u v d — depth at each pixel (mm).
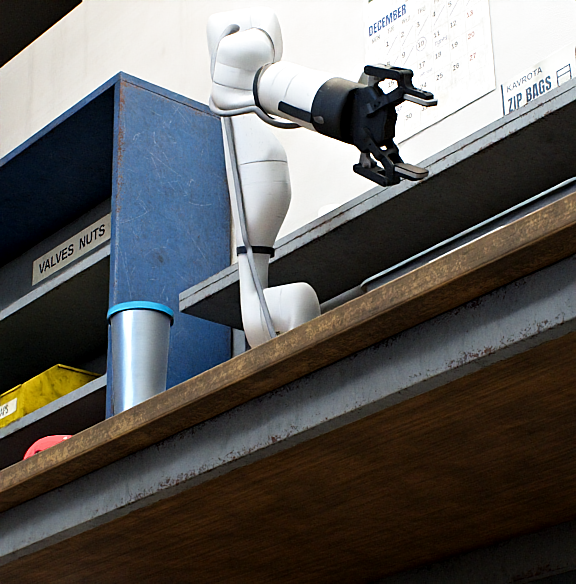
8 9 4566
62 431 3068
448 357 1557
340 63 3026
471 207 2543
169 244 3031
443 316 1577
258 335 2392
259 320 2385
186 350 2972
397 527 2240
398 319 1592
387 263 2720
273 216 2415
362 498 2116
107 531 2227
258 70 2121
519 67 2647
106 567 2395
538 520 2224
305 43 3130
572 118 2302
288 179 2435
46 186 3466
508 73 2664
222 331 3045
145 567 2400
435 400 1797
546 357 1690
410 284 1556
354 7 3037
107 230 3485
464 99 2727
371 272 2751
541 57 2613
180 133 3143
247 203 2407
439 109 2771
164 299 2979
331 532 2255
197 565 2396
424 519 2208
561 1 2610
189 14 3489
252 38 2150
